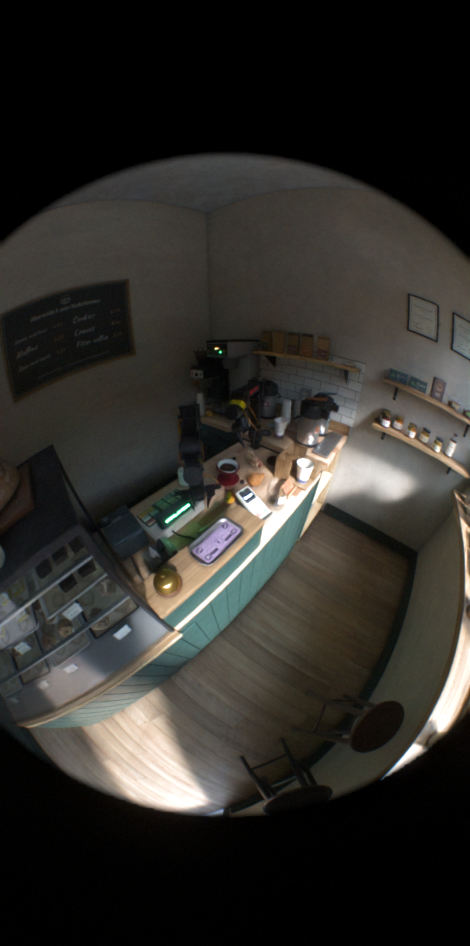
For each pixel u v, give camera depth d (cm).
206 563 57.2
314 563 165.3
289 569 163.2
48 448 51.4
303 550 176.7
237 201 54.5
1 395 72.3
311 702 75.6
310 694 77.4
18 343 64.0
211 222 87.3
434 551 107.3
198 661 107.4
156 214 56.1
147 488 222.9
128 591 39.8
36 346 77.3
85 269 66.0
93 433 149.8
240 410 89.9
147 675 61.3
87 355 113.2
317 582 150.9
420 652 52.3
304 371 150.5
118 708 58.1
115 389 147.6
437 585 79.3
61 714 21.8
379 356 101.1
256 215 65.4
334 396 144.5
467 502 65.5
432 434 97.3
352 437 151.1
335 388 140.3
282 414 162.1
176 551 74.4
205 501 99.4
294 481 107.1
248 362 161.1
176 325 156.1
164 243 89.1
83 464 153.3
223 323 171.4
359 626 114.4
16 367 72.5
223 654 111.8
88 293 82.4
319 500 204.7
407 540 146.9
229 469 105.3
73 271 60.2
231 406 87.2
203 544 62.1
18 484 34.0
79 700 29.6
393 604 120.3
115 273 85.9
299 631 121.2
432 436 97.9
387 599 125.6
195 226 87.9
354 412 139.2
